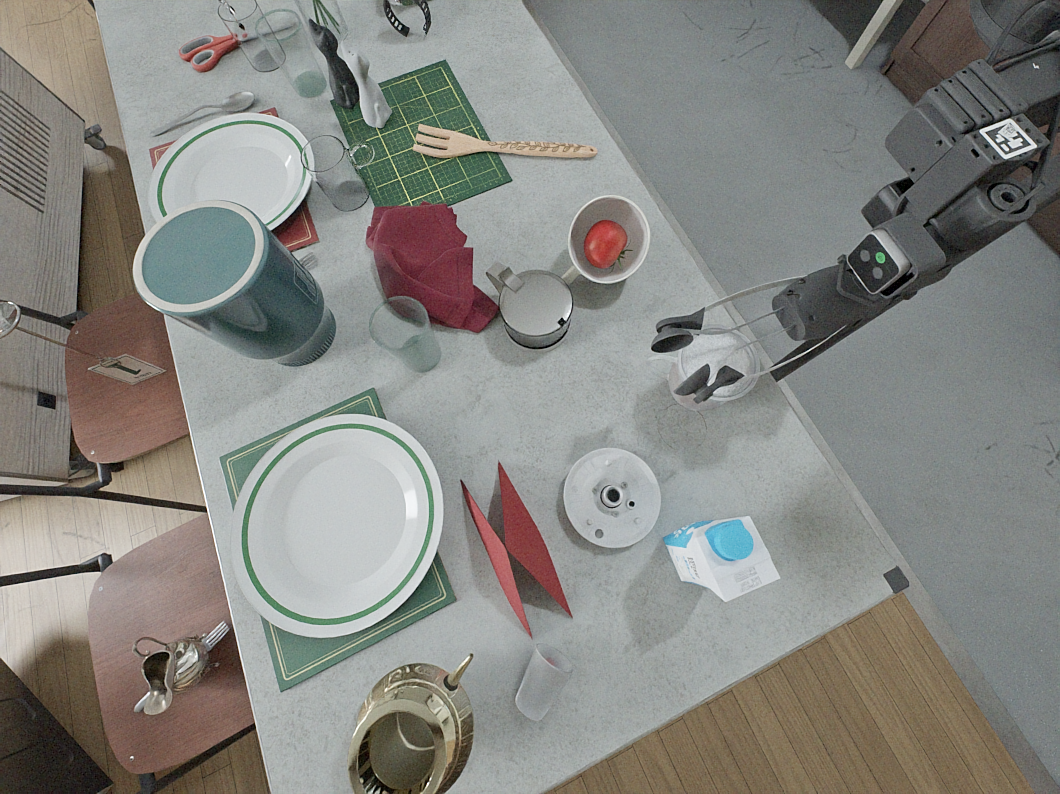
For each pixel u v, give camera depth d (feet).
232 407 1.880
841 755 3.477
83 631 3.863
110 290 4.889
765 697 3.605
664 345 1.350
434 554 1.597
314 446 1.748
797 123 5.380
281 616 1.556
